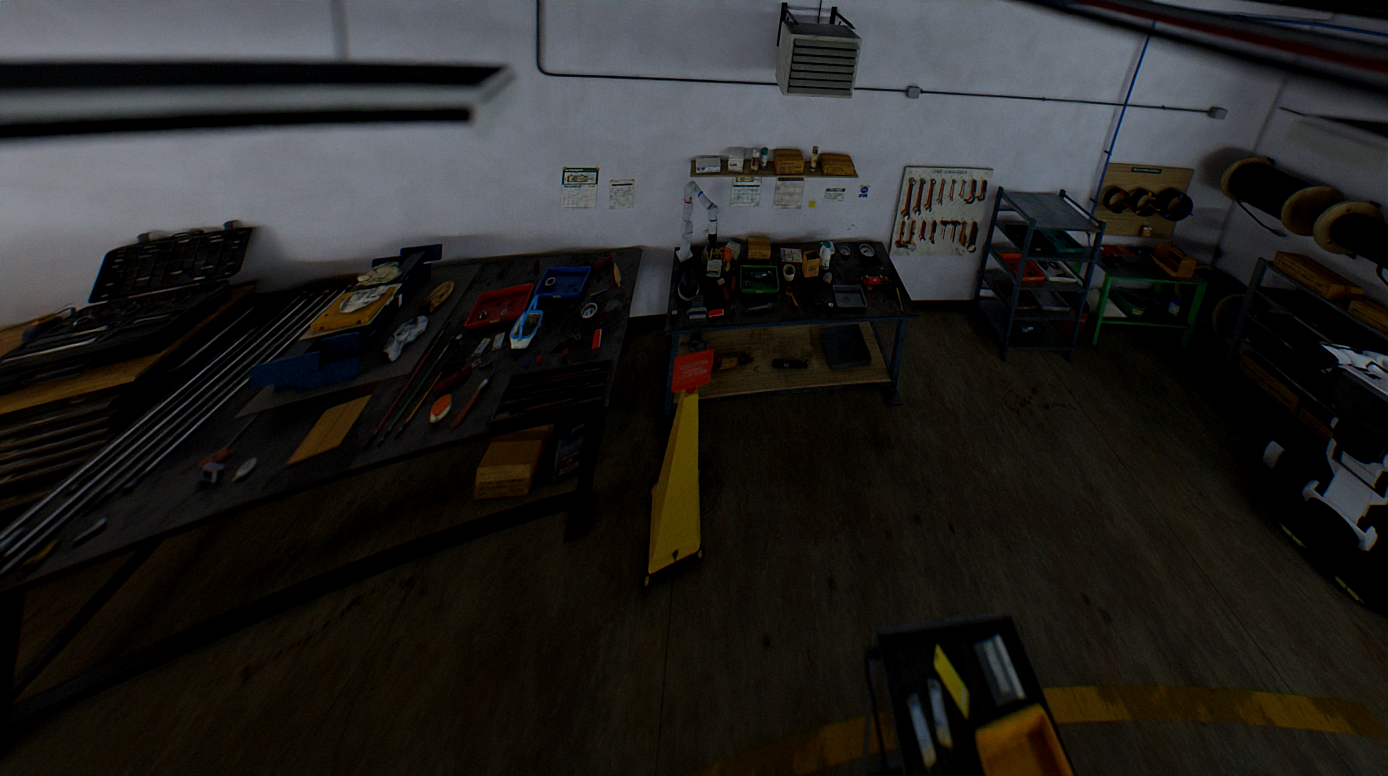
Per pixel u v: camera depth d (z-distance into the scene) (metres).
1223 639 3.171
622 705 2.545
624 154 3.670
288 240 3.373
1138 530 3.469
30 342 2.983
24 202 3.084
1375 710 3.166
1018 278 4.126
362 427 2.672
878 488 3.304
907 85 4.002
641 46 3.467
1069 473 3.641
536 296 3.127
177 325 3.045
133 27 2.930
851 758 2.524
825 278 3.767
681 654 2.659
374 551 2.928
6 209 3.081
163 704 2.639
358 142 3.282
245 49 3.033
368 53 3.145
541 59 3.354
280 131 3.184
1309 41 1.585
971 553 3.140
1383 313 3.981
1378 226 3.978
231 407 2.794
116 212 3.165
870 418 3.666
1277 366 4.391
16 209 3.088
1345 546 3.519
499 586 2.805
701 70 3.608
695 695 2.578
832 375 3.739
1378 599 3.474
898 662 2.190
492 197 3.557
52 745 2.611
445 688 2.580
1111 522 3.462
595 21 3.354
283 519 3.064
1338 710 3.111
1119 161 4.651
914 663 2.197
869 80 3.919
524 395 2.783
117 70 1.019
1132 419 4.114
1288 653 3.221
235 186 3.228
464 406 2.741
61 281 3.219
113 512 2.496
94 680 2.614
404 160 3.367
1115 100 4.451
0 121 0.929
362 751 2.484
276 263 3.399
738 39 3.599
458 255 3.626
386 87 1.015
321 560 2.919
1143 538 3.441
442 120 1.051
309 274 3.457
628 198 3.774
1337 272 4.421
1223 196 4.969
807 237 4.221
